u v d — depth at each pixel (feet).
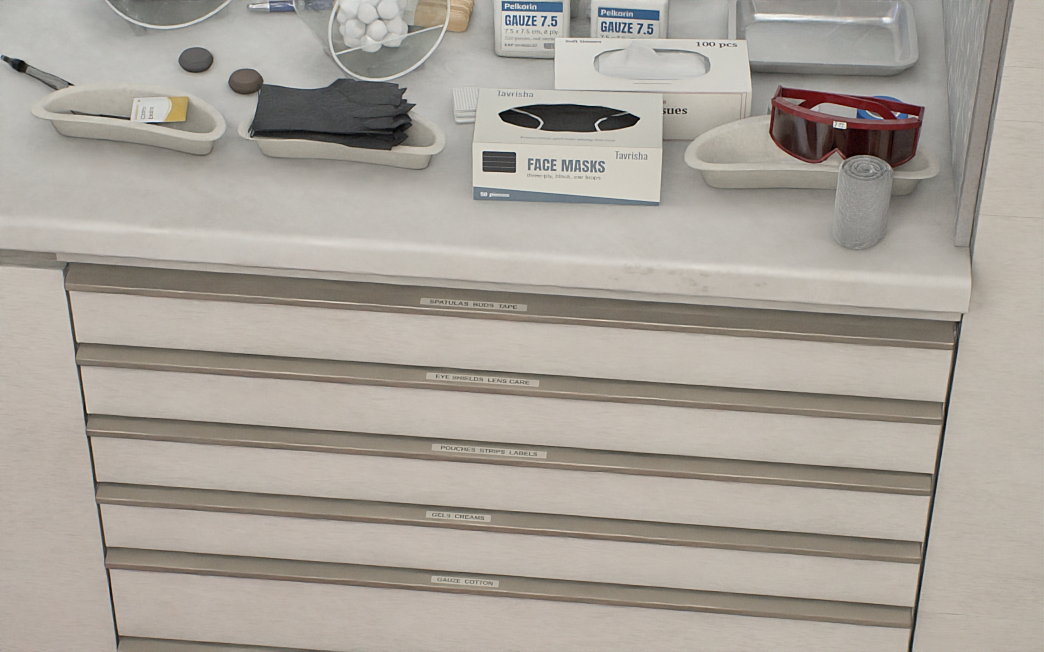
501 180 7.607
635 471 8.007
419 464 8.167
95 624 8.822
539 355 7.811
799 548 8.159
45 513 8.486
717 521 8.199
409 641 8.721
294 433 8.115
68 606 8.775
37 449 8.295
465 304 7.663
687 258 7.422
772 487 8.075
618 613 8.526
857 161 7.391
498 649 8.702
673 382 7.828
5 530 8.559
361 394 7.993
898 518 8.107
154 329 7.902
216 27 8.469
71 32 8.427
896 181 7.617
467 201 7.652
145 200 7.635
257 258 7.547
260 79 8.135
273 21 8.507
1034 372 7.689
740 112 7.855
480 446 8.071
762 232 7.534
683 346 7.729
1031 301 7.513
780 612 8.359
